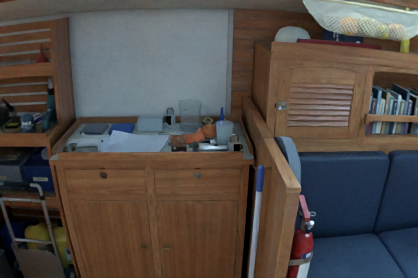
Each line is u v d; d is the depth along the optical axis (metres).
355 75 1.501
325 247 1.615
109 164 1.484
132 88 1.871
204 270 1.776
